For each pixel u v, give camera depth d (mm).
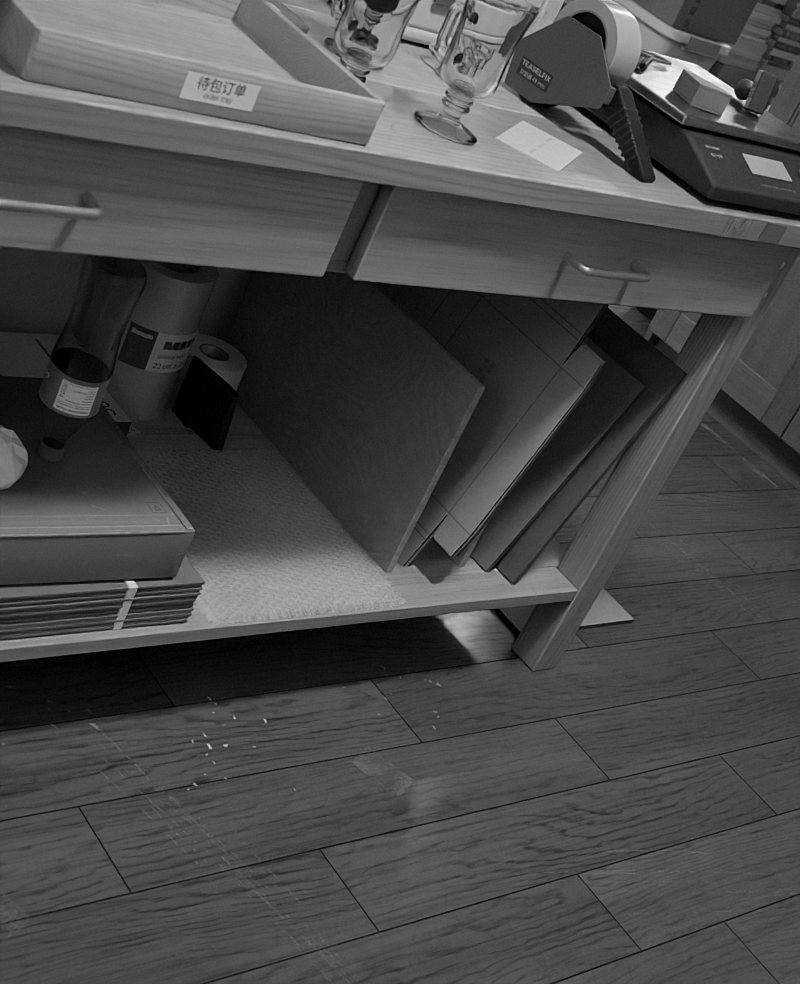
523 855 1969
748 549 3055
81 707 1854
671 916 1991
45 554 1615
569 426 2183
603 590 2640
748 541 3088
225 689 1998
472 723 2165
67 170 1292
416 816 1945
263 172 1415
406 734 2079
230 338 2316
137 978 1552
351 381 2120
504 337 2090
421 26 1868
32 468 1688
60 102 1226
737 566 2967
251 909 1695
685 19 4679
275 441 2244
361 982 1673
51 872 1620
